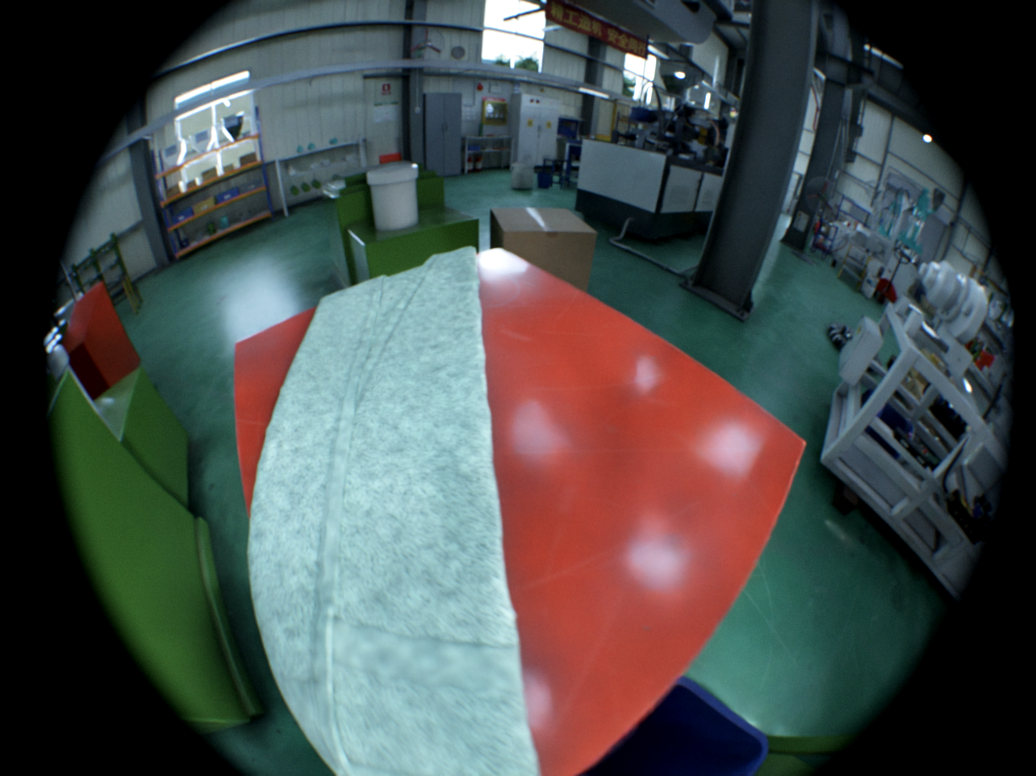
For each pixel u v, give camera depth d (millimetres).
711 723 297
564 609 141
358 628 115
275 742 330
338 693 88
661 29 2174
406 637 117
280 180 3562
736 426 239
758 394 1577
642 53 2983
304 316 314
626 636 130
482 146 6280
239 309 1897
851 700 374
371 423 210
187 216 2774
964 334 458
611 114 7775
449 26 3840
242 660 495
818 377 1764
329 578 128
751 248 2016
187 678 244
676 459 214
